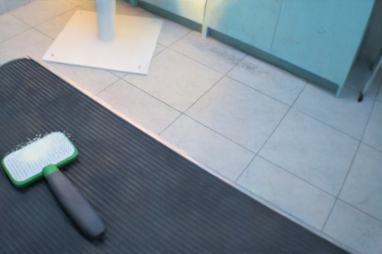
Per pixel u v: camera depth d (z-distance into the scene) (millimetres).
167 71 1976
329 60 1733
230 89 1865
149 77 1930
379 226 1174
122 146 506
